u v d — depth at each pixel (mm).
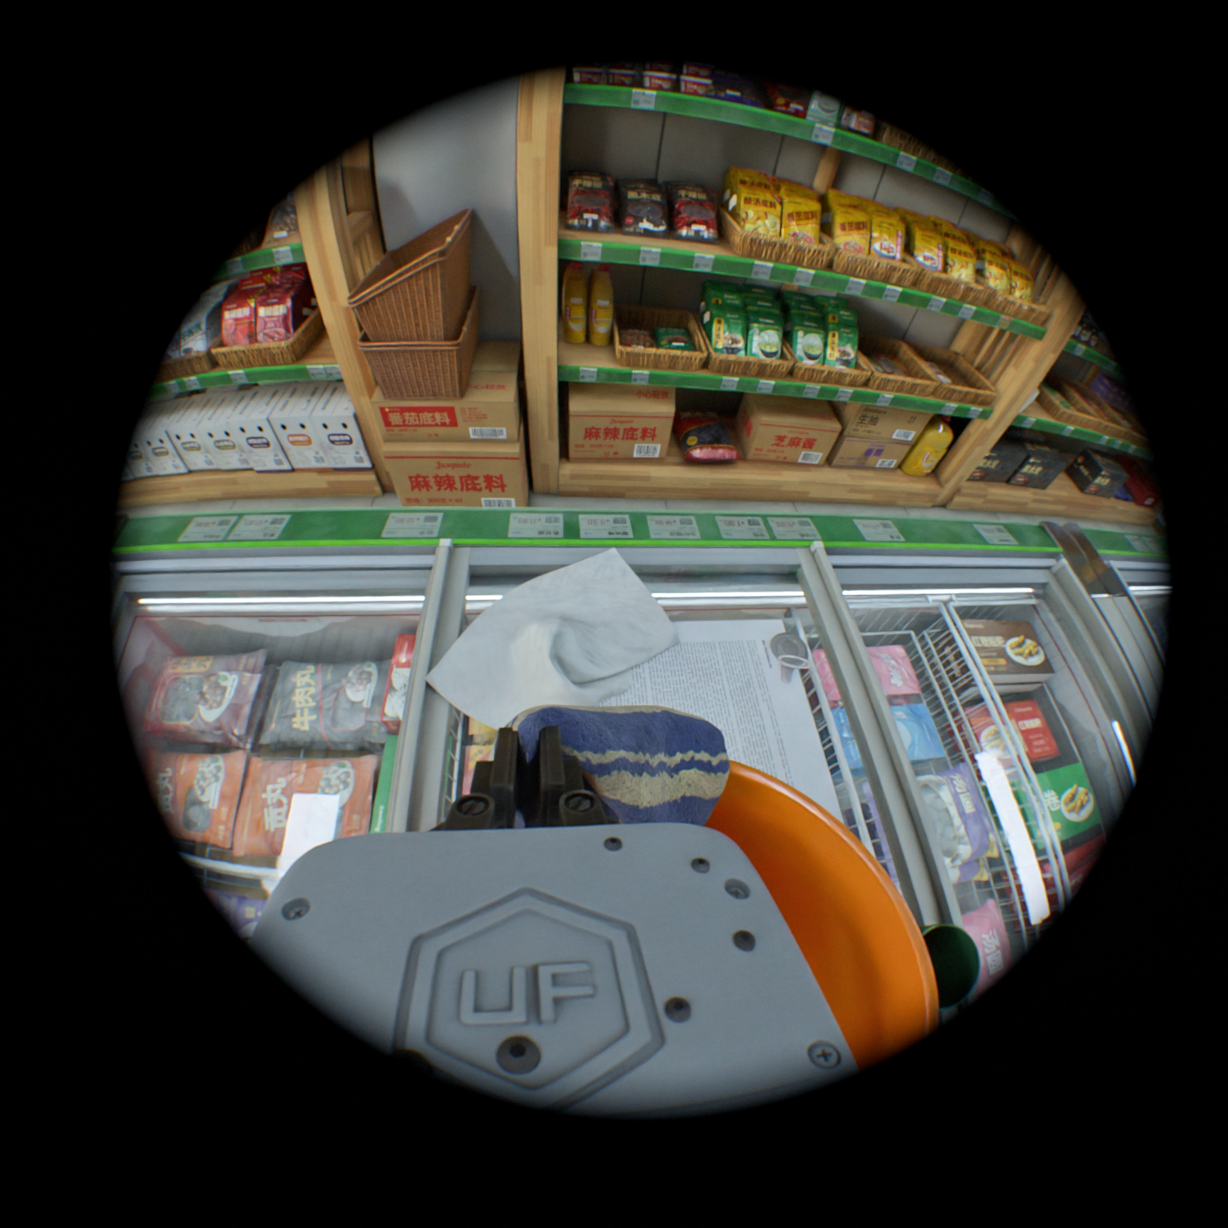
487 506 1713
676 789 220
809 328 1645
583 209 1242
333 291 1180
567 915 76
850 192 1474
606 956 70
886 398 1718
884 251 1364
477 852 89
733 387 1633
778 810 245
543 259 1204
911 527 810
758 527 754
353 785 643
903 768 518
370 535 643
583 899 80
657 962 69
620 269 1665
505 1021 56
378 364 1257
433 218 1304
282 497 1730
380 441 1618
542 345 1410
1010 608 914
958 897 670
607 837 98
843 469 2071
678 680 569
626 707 226
